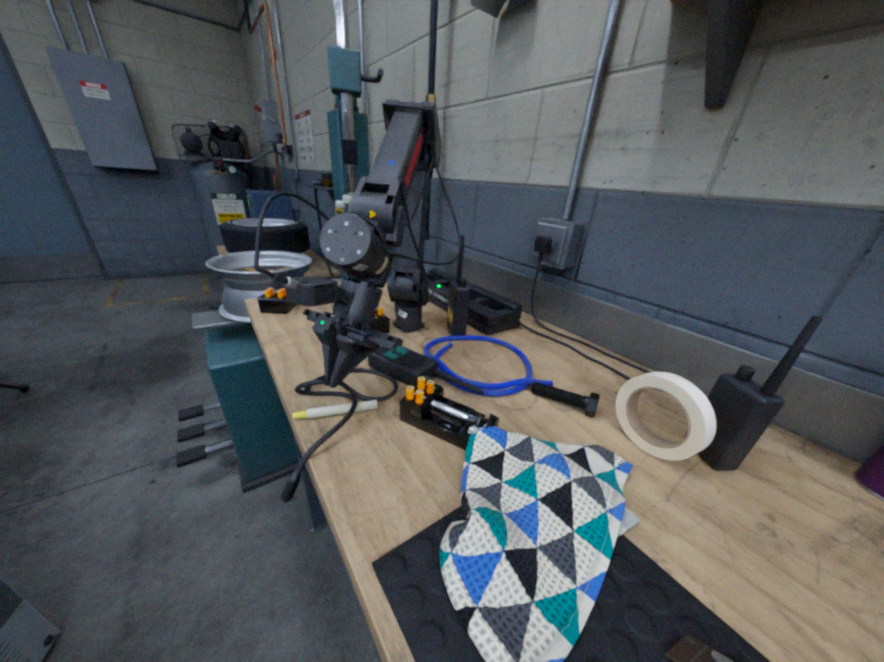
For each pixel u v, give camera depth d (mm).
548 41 692
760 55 452
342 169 1201
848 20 389
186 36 2991
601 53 593
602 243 693
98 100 2754
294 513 1228
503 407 489
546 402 509
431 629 236
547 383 543
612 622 249
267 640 892
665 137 561
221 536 1131
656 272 620
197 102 3209
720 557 306
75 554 1045
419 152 524
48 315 2535
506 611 242
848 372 450
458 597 244
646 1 541
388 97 1253
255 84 3124
